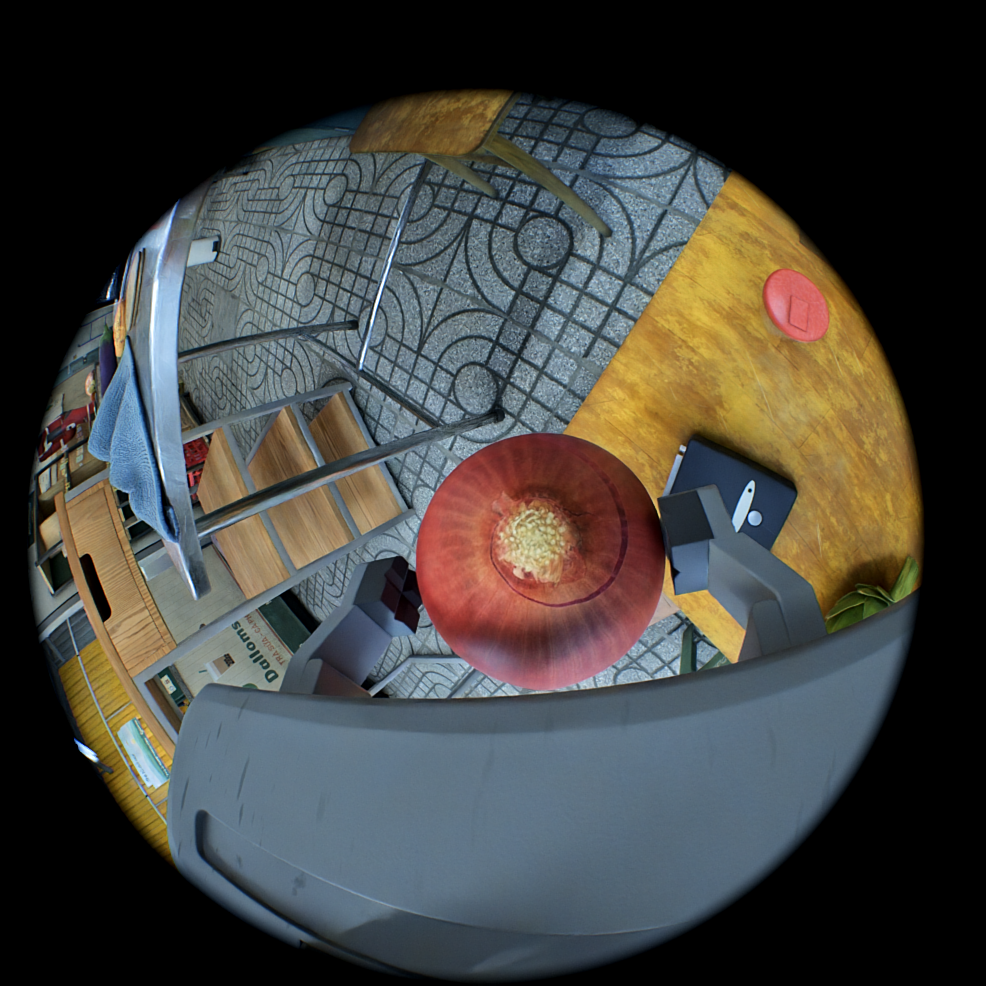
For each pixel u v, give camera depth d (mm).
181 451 272
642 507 85
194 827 56
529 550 68
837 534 196
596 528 73
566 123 434
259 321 1330
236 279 1326
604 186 508
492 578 75
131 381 231
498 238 694
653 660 936
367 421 1185
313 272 1041
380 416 1142
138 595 618
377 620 107
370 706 67
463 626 87
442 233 755
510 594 75
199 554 365
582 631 78
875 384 131
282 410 993
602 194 522
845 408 160
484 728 55
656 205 478
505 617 78
